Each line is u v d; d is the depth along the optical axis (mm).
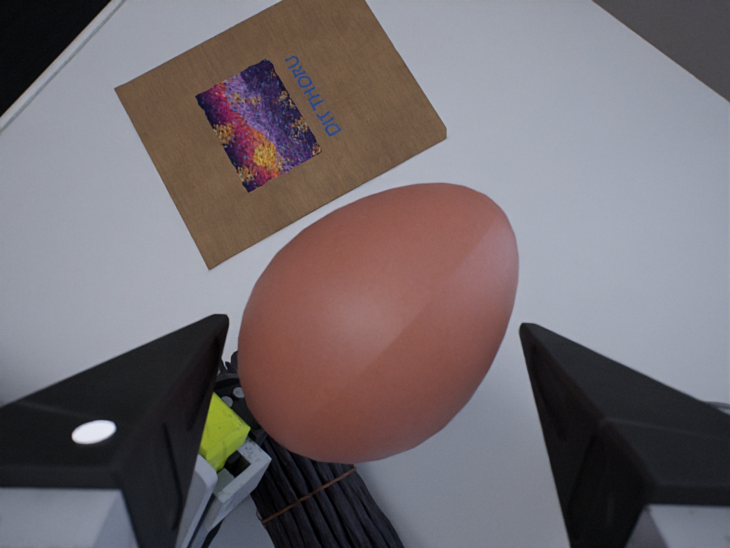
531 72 366
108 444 74
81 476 71
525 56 368
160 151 365
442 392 106
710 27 501
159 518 86
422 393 104
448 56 370
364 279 102
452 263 105
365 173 356
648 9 535
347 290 102
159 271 352
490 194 352
